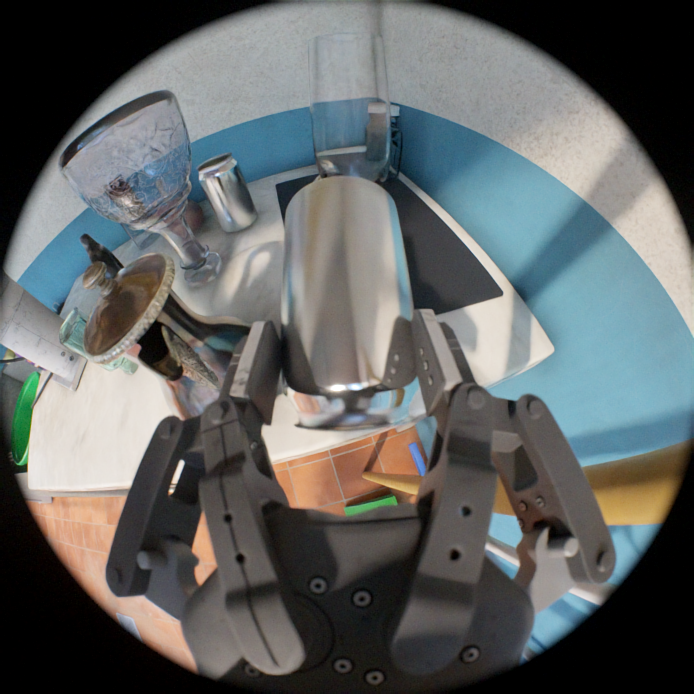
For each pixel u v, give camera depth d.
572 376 0.203
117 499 0.837
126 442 0.192
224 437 0.056
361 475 0.922
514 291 0.250
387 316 0.087
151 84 0.161
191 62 0.163
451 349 0.078
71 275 0.372
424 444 0.928
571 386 0.207
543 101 0.100
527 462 0.061
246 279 0.282
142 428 0.199
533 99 0.107
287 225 0.106
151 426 0.200
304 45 0.204
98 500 0.815
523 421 0.052
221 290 0.277
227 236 0.334
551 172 0.143
